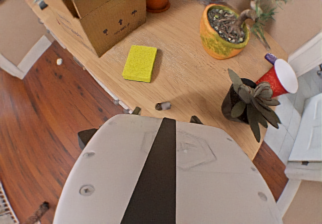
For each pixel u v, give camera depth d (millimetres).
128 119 93
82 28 182
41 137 891
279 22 304
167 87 281
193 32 326
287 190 923
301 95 1290
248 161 66
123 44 297
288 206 762
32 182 767
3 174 671
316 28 185
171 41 311
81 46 288
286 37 326
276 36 360
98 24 205
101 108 1012
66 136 929
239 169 56
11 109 884
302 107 1244
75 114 978
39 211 574
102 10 185
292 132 1138
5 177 671
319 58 244
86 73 1065
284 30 311
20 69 883
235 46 231
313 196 550
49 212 722
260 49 345
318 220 306
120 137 68
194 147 70
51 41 1100
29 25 670
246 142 271
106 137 66
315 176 598
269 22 338
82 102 1006
